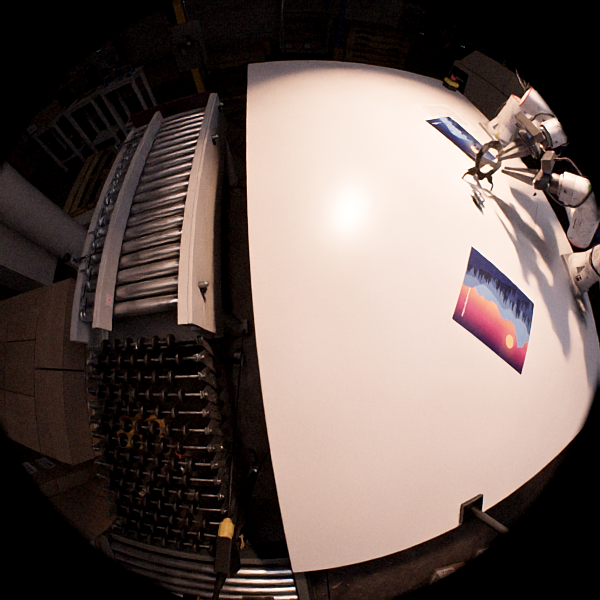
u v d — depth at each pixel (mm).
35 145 2347
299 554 260
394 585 709
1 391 595
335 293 412
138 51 2162
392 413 348
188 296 551
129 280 676
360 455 327
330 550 262
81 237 1251
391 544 258
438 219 465
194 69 1508
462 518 253
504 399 338
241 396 1202
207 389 613
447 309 401
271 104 610
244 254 1451
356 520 284
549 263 439
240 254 1451
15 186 599
